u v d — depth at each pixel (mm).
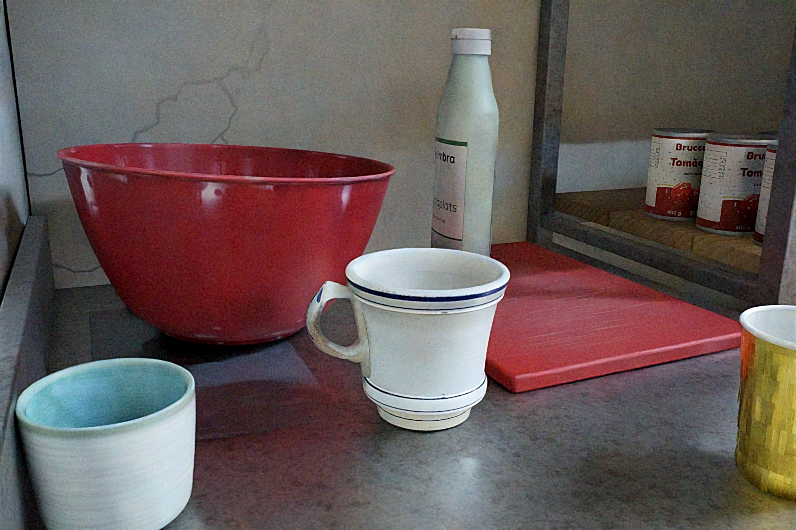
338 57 937
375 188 593
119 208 531
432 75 995
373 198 597
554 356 575
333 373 574
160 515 368
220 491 414
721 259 805
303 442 469
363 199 580
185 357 600
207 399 526
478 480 429
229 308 564
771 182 767
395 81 976
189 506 400
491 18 1008
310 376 567
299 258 558
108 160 685
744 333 419
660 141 908
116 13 826
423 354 458
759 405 412
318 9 912
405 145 1005
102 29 824
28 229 689
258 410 511
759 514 400
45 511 357
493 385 556
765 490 420
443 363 462
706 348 617
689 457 458
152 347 620
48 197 845
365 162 719
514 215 1105
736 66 1205
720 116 1218
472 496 413
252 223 526
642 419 506
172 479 368
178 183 508
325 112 949
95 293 761
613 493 418
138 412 420
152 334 650
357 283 459
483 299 450
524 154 1085
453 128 722
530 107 1068
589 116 1113
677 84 1165
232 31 879
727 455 461
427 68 989
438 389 468
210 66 879
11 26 790
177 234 526
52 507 352
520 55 1040
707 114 1205
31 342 466
